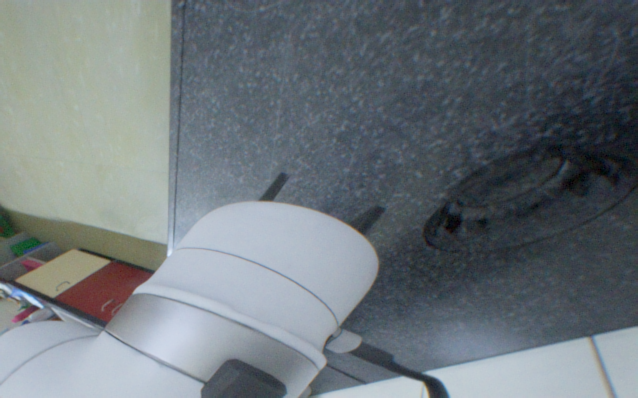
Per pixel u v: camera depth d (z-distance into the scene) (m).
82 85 0.892
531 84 0.148
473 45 0.147
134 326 0.058
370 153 0.209
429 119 0.178
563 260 0.205
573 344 0.247
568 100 0.146
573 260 0.202
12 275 2.034
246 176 0.277
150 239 1.457
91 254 1.937
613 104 0.141
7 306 2.324
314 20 0.167
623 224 0.174
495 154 0.177
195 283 0.063
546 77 0.144
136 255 1.687
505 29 0.138
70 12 0.728
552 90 0.146
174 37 0.210
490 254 0.226
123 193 1.249
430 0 0.142
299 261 0.059
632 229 0.174
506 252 0.219
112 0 0.660
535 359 0.268
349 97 0.189
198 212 0.354
